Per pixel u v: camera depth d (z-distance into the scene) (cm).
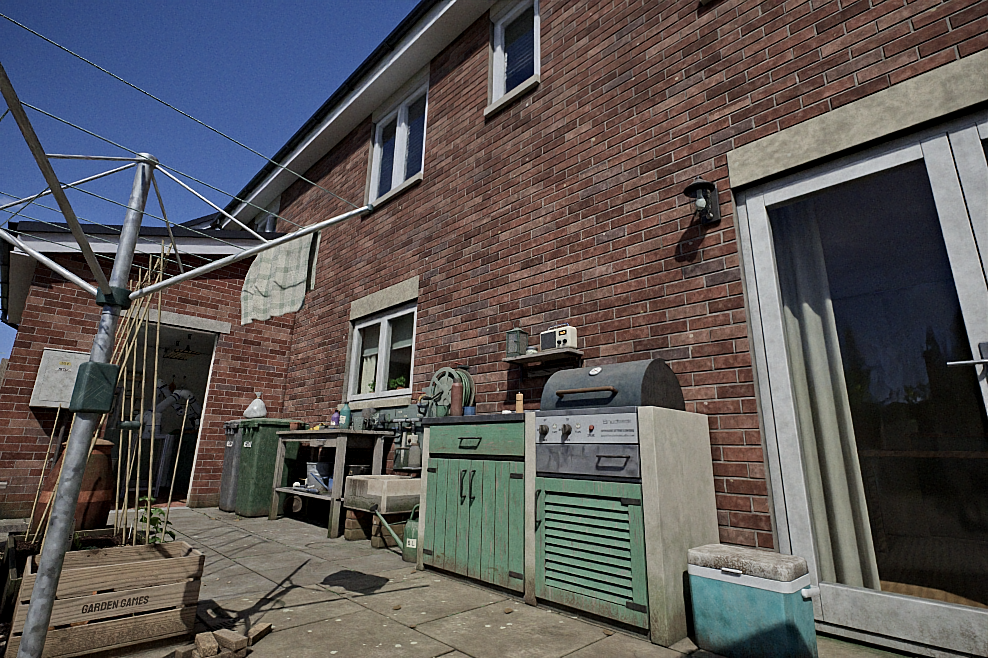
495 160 412.2
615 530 204.3
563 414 234.8
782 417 224.9
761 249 246.6
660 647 180.2
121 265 142.3
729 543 226.3
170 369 856.7
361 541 372.6
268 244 153.6
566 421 232.7
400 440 426.5
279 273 178.2
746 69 266.9
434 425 303.7
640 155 305.9
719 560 180.3
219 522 448.5
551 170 360.9
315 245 177.4
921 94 207.3
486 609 219.7
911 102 209.3
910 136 212.3
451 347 404.2
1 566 267.1
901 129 210.2
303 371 608.4
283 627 192.2
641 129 309.4
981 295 185.3
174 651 168.0
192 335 751.9
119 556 191.8
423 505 297.0
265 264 187.5
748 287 248.6
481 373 372.1
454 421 289.0
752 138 256.5
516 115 404.0
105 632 159.8
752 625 168.7
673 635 184.2
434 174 478.3
